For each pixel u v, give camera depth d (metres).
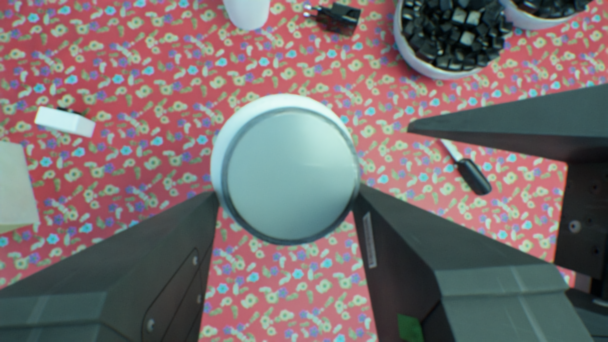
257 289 0.438
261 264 0.442
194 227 0.117
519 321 0.059
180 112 0.455
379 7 0.502
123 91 0.451
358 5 0.499
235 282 0.436
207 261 0.131
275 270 0.443
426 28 0.430
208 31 0.472
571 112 0.118
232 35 0.475
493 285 0.062
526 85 0.510
